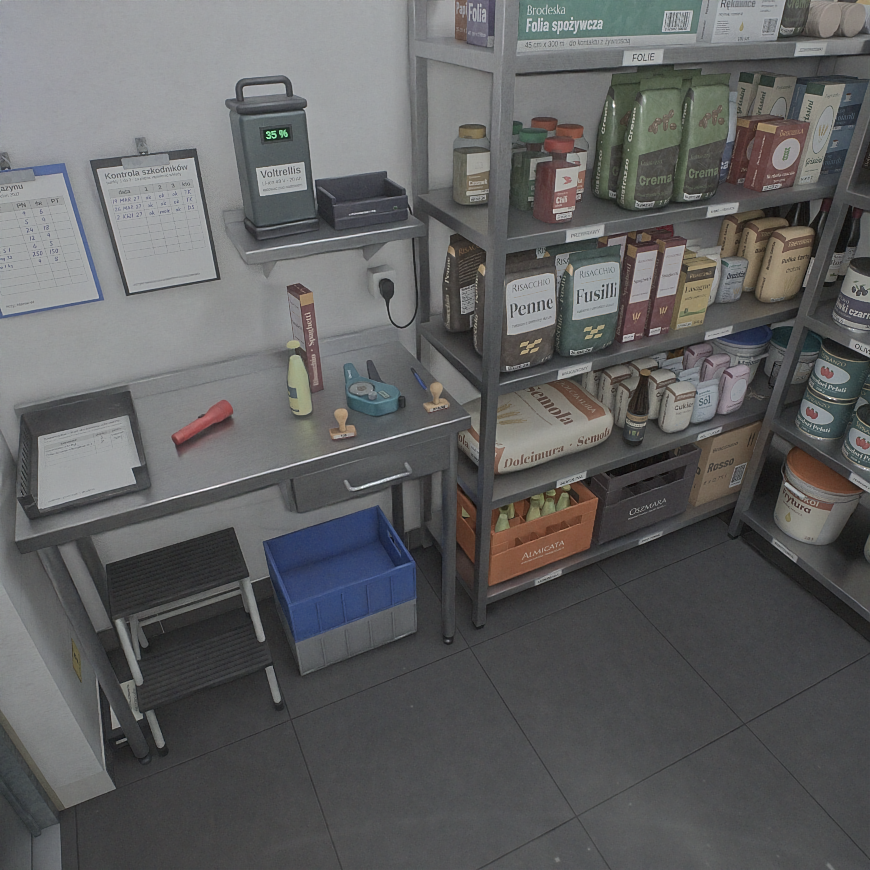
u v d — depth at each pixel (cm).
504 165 141.8
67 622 183.6
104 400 167.5
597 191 175.8
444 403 172.0
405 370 189.5
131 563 189.6
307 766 187.4
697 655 216.7
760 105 192.7
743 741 192.1
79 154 146.0
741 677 209.7
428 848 169.4
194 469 152.8
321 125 165.0
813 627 225.2
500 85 132.6
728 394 225.6
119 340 170.5
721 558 252.2
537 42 134.5
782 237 200.9
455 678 210.7
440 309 208.0
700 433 223.0
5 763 155.7
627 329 189.0
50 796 172.5
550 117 174.8
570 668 213.3
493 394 173.9
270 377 186.9
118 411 170.4
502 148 139.6
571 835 171.6
